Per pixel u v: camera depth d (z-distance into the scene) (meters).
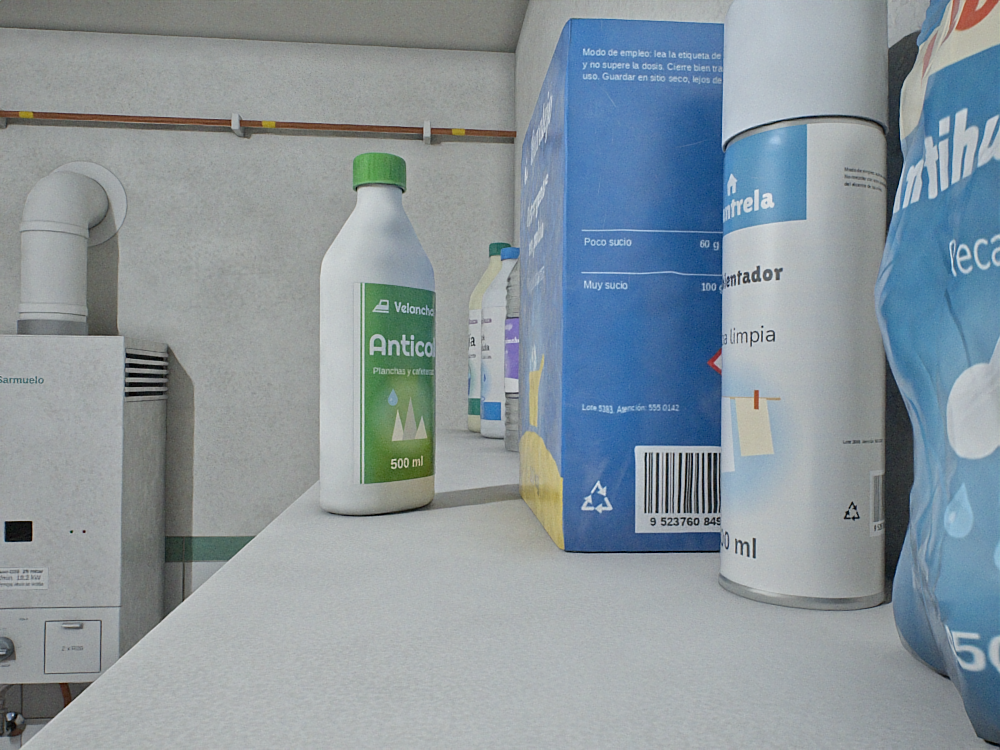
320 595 0.259
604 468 0.328
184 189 1.495
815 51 0.250
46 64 1.473
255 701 0.172
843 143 0.249
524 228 0.482
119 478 1.270
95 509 1.266
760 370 0.258
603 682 0.185
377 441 0.414
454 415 1.540
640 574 0.292
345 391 0.411
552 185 0.360
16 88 1.467
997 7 0.161
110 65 1.484
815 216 0.249
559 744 0.153
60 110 1.475
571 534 0.327
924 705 0.174
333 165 1.522
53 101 1.474
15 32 1.468
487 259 1.549
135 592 1.334
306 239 1.516
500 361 1.018
